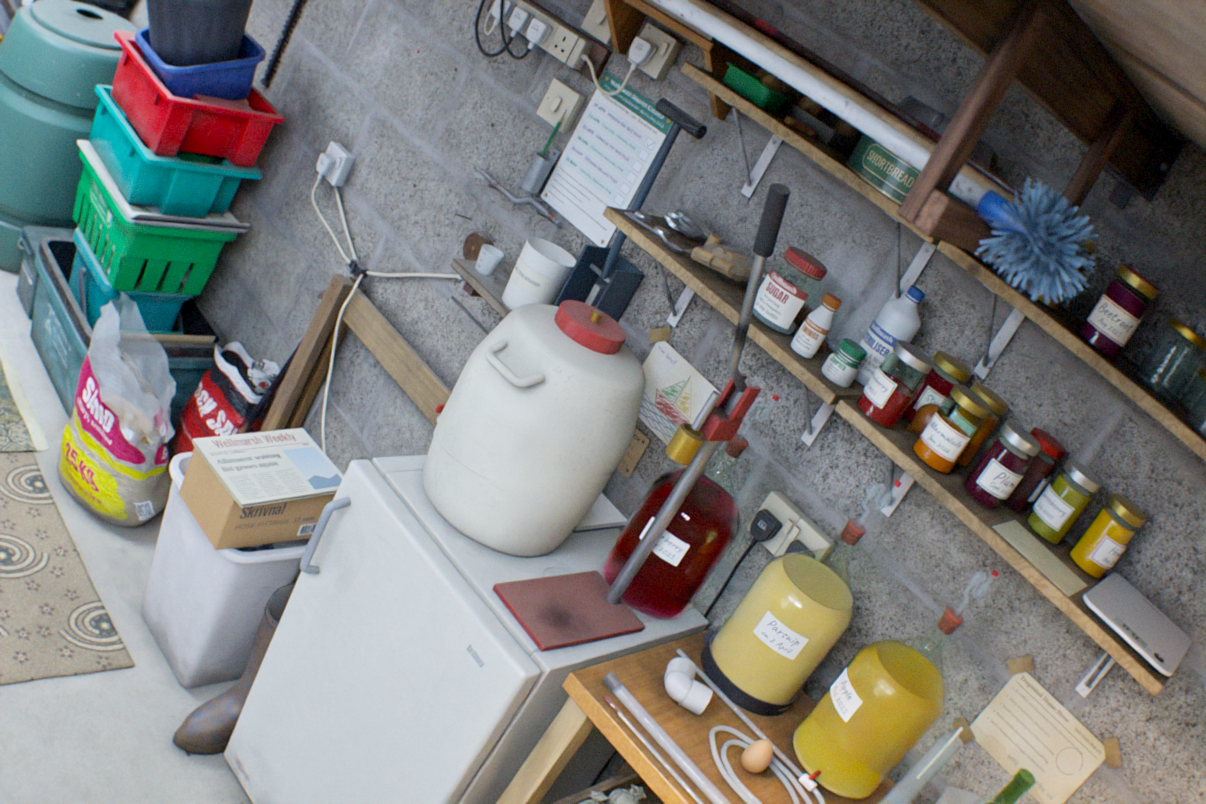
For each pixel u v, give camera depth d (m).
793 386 1.880
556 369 1.654
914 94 1.725
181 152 2.793
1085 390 1.543
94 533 2.503
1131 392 1.288
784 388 1.891
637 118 2.096
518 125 2.307
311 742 1.890
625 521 2.054
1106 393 1.520
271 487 2.060
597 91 2.161
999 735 1.612
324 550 1.850
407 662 1.710
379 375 2.596
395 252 2.562
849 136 1.748
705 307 1.999
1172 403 1.348
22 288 3.111
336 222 2.713
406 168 2.539
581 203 2.186
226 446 2.095
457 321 2.421
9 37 2.959
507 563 1.770
